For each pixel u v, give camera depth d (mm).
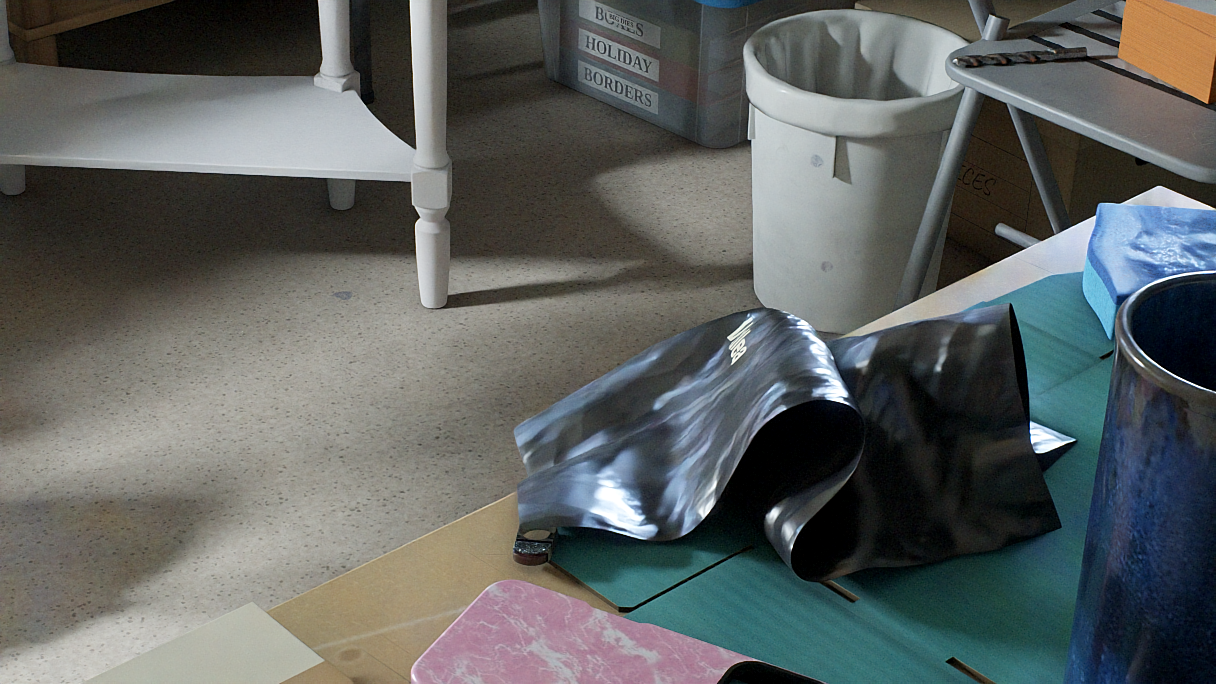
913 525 938
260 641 855
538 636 870
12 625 2179
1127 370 720
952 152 2348
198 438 2469
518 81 3307
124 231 2878
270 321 2691
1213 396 693
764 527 932
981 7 2310
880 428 952
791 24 2718
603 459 994
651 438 1005
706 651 864
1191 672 744
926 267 2388
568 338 2672
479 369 2607
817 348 970
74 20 3117
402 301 2740
